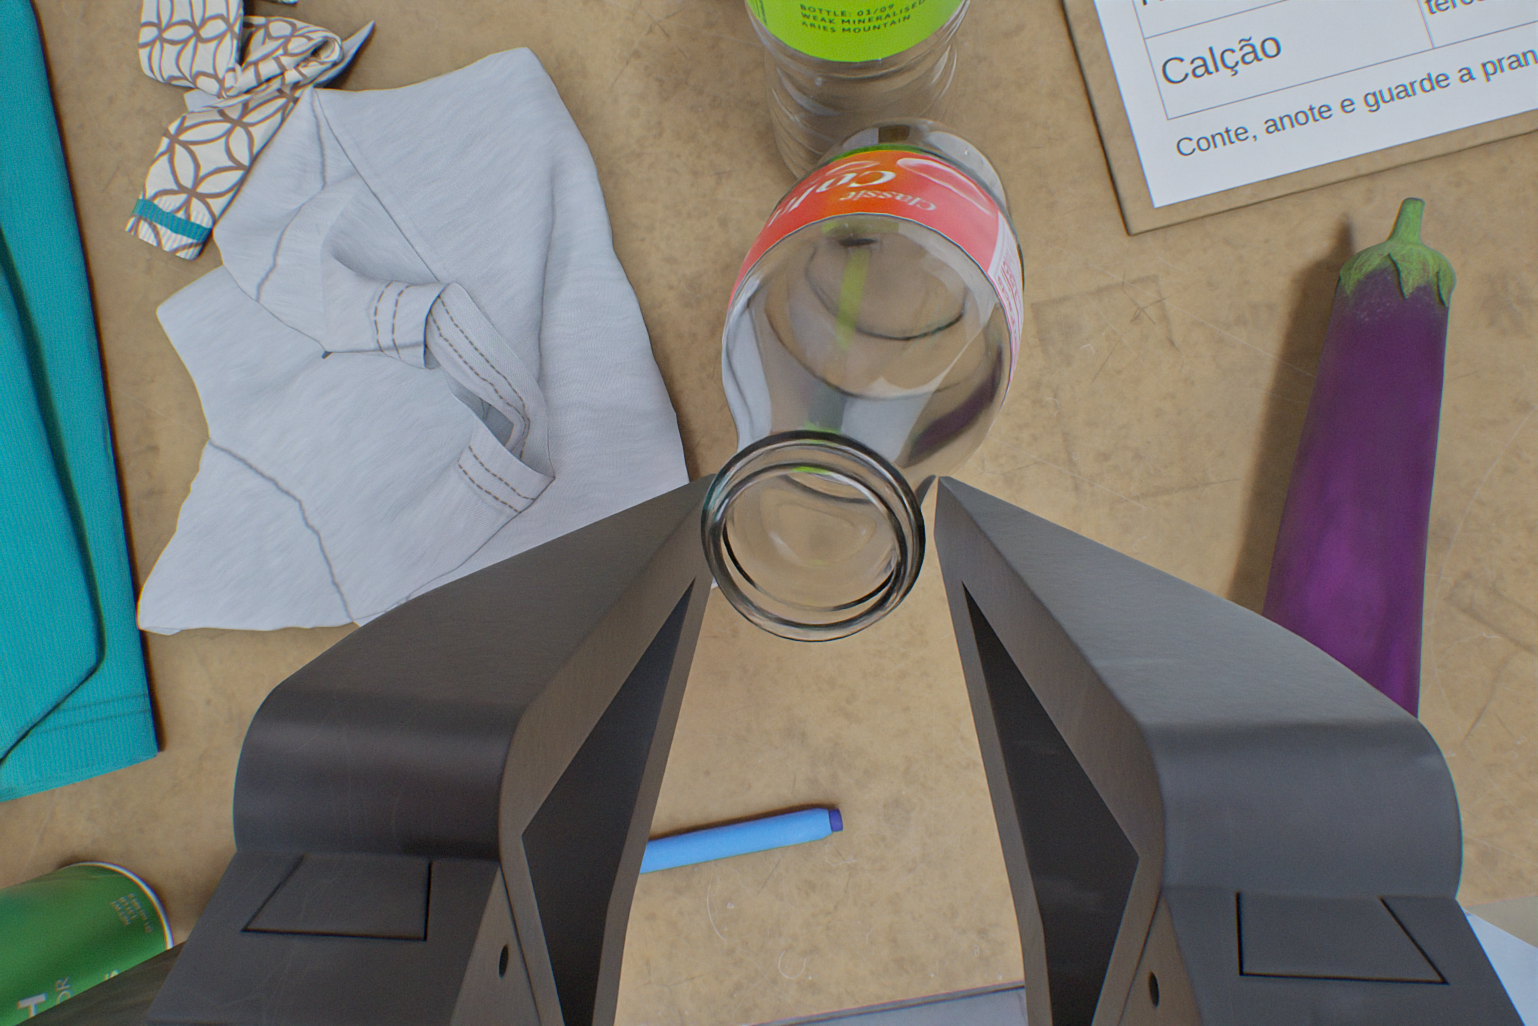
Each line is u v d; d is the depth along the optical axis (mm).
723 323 384
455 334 361
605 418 377
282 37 390
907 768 359
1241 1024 62
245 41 405
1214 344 364
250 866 73
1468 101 358
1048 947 99
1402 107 360
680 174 392
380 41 412
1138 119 370
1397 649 308
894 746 360
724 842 352
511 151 370
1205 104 368
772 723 366
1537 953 1064
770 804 363
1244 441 359
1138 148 369
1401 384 315
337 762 73
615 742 115
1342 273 336
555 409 373
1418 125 359
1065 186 376
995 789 116
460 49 408
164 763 388
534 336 370
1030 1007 105
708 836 354
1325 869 69
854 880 357
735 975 357
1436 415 319
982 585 118
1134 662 82
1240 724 72
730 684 369
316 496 381
